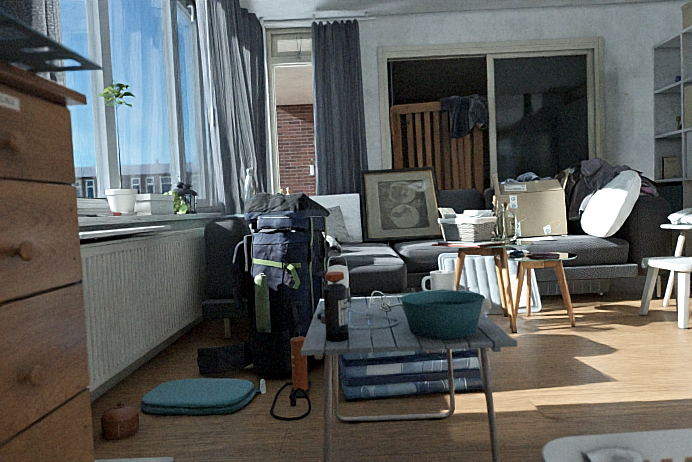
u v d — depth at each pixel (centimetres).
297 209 211.1
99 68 88.5
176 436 159.7
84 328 105.3
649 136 517.4
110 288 184.9
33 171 90.8
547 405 171.0
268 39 527.8
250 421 168.7
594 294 363.4
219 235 266.7
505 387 189.3
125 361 194.3
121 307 192.8
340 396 187.6
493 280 321.3
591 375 198.0
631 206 324.2
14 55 79.7
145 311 214.8
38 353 89.9
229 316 260.9
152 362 242.4
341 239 364.6
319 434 156.6
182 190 337.0
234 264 226.5
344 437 153.8
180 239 261.3
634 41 513.5
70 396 99.2
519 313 312.8
